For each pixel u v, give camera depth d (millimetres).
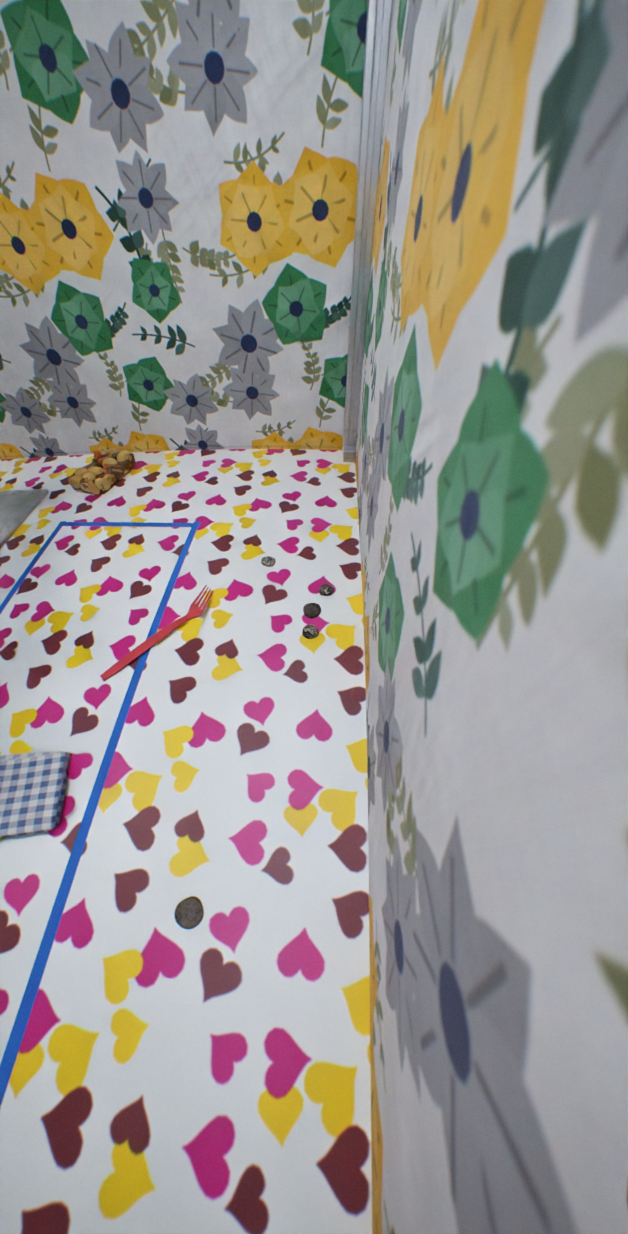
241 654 482
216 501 701
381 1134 186
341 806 364
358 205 455
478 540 126
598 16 55
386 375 348
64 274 551
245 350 655
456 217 140
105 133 414
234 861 332
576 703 70
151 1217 187
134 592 554
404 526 256
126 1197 192
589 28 58
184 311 601
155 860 331
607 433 62
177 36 346
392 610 293
